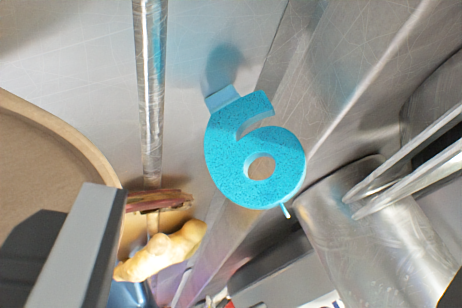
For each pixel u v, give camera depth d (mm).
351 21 166
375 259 285
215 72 206
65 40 142
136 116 208
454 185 459
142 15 145
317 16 201
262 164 299
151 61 170
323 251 316
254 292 492
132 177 275
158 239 423
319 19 200
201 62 192
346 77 180
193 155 291
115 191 60
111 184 144
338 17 172
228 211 423
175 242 438
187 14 159
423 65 182
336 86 189
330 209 305
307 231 331
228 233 453
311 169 268
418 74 191
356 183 301
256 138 210
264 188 203
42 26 132
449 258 291
